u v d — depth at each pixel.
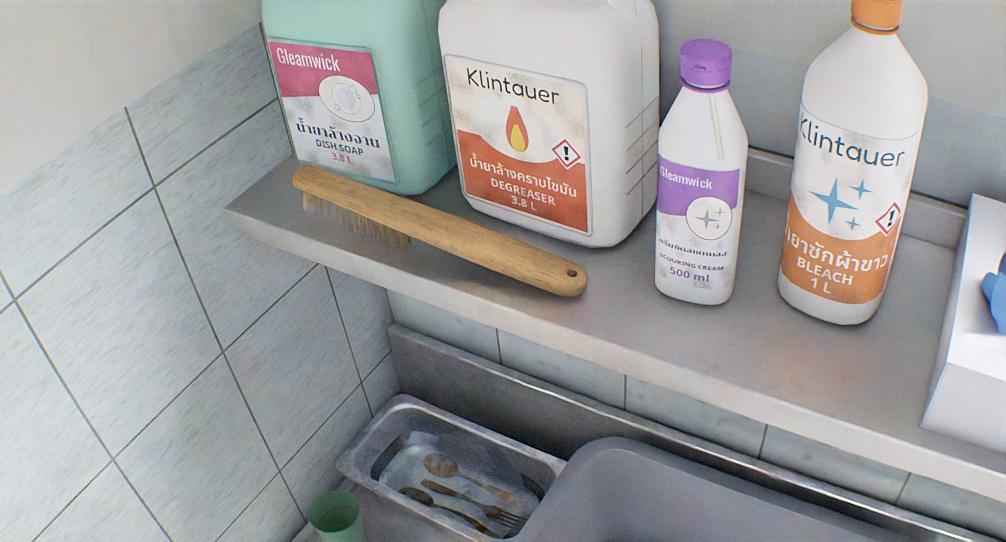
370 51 0.697
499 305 0.673
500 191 0.726
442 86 0.769
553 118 0.637
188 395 0.934
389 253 0.741
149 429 0.889
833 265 0.574
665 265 0.637
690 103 0.540
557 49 0.596
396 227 0.719
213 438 0.992
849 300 0.586
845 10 0.606
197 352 0.930
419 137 0.763
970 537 0.838
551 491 1.016
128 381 0.844
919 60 0.592
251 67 0.878
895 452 0.523
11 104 0.627
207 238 0.897
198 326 0.921
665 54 0.736
